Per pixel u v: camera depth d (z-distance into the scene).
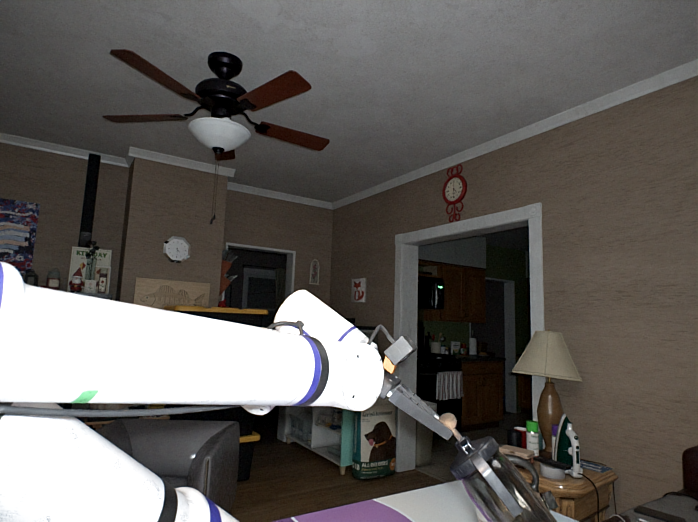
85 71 2.653
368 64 2.474
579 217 2.815
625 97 2.638
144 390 0.426
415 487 3.616
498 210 3.352
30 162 3.753
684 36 2.146
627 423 2.462
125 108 3.112
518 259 7.345
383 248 4.512
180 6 2.066
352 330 0.836
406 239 4.194
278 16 2.110
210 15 2.120
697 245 2.275
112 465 0.524
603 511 2.381
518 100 2.805
